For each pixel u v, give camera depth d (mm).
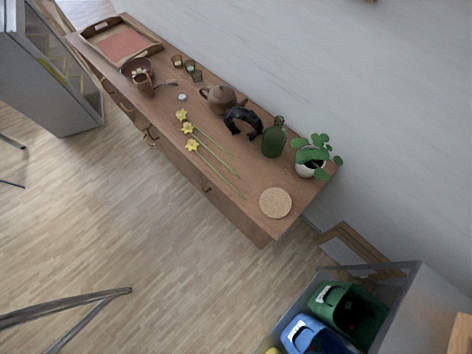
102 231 1523
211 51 1028
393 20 447
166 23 1129
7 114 1919
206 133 980
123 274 1409
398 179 740
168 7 1012
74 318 1281
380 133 674
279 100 936
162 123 993
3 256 1414
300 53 687
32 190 1621
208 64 1130
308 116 875
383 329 547
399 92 541
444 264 845
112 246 1483
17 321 664
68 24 2094
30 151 1768
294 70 758
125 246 1491
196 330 1296
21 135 1831
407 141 618
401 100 551
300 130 976
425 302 564
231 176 898
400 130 612
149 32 1296
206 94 1080
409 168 674
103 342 1237
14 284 1347
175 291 1389
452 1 379
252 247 1546
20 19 1217
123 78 1111
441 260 842
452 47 412
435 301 566
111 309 1313
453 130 505
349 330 1196
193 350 1246
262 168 921
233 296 1399
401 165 691
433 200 682
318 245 1571
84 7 2723
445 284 587
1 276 1365
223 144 960
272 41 732
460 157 534
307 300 1341
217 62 1060
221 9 785
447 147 541
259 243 1193
